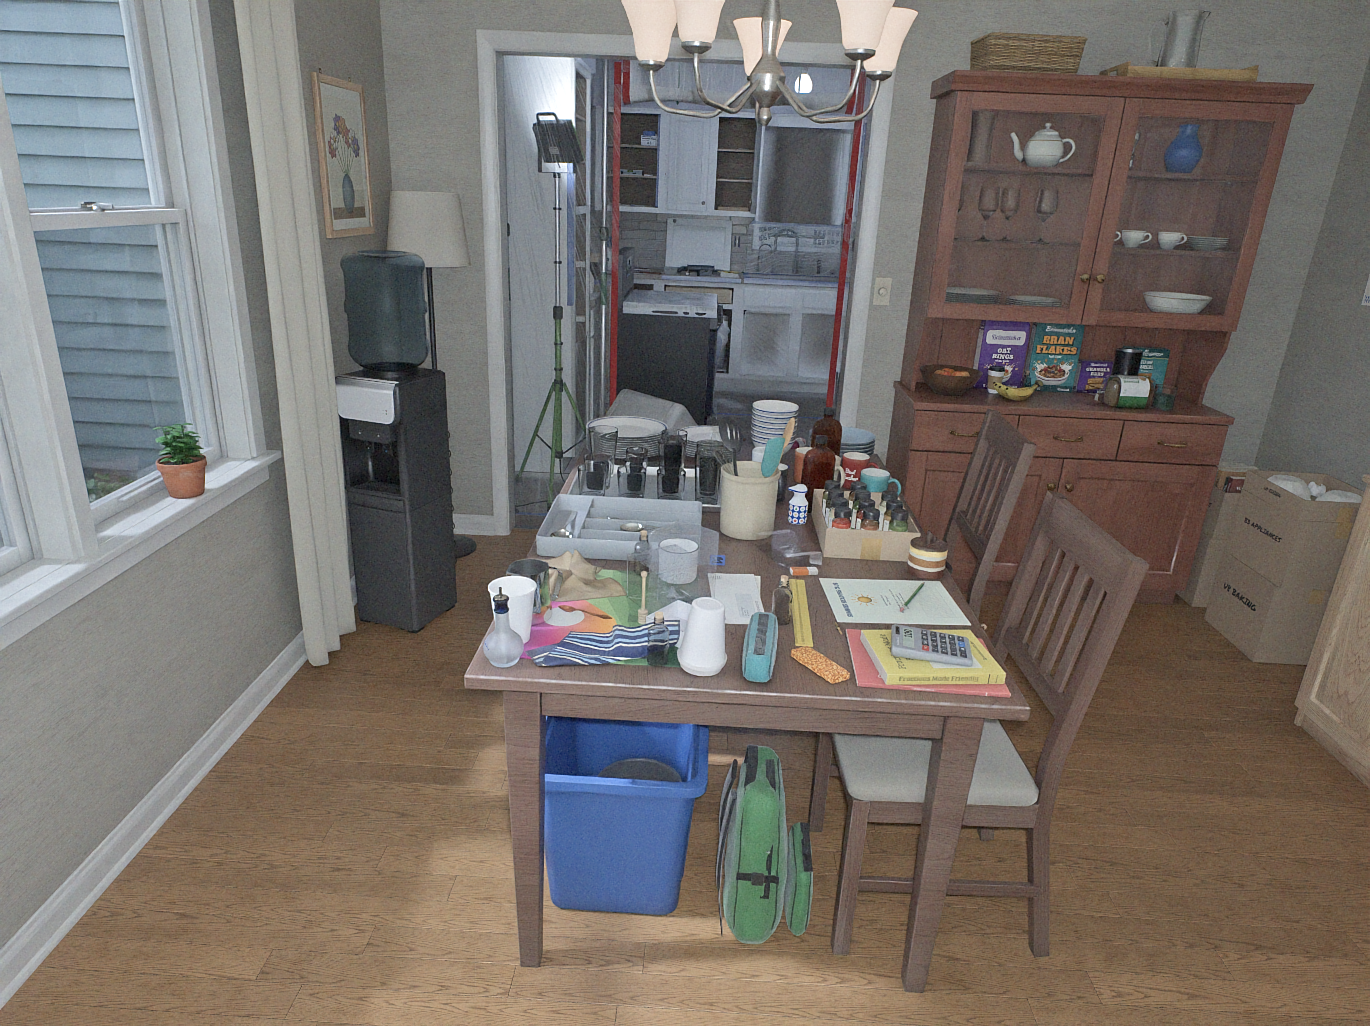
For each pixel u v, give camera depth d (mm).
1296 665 3306
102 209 2071
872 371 3865
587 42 3447
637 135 7353
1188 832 2393
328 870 2135
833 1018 1808
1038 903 1920
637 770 2477
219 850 2182
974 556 3676
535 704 1647
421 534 3176
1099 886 2189
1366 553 2633
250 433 2624
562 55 3537
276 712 2749
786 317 7264
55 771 1901
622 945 1960
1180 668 3248
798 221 7499
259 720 2705
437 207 3402
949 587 2009
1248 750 2770
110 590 2048
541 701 1658
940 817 1702
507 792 2434
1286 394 3741
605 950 1945
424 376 3063
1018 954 1981
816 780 2275
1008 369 3724
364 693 2870
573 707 1659
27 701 1810
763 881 1873
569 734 2344
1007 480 2478
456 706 2821
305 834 2248
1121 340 3733
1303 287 3668
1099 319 3404
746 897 1901
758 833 1846
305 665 3018
